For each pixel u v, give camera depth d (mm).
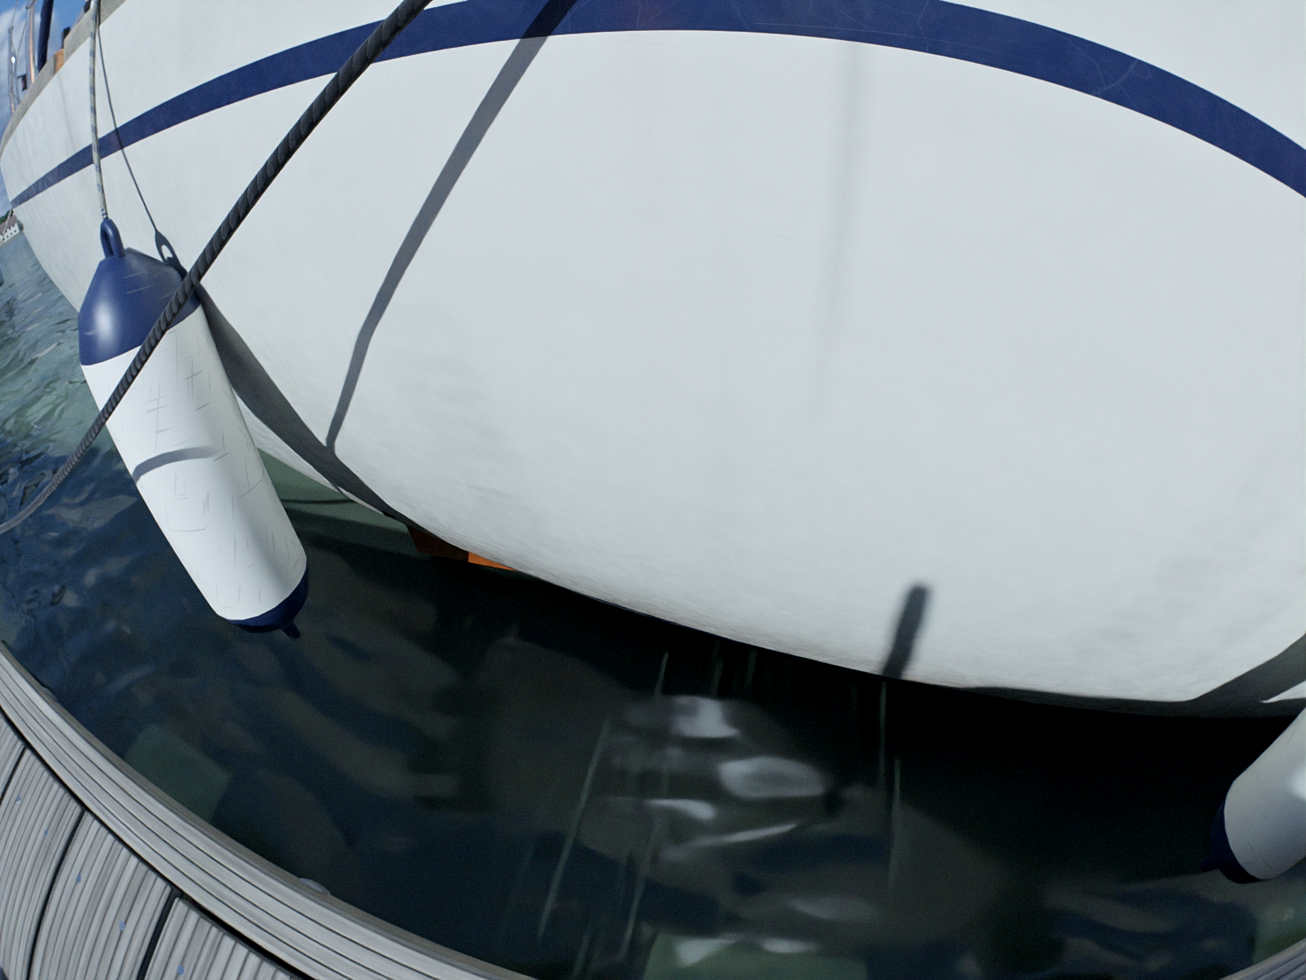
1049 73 173
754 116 233
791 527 449
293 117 293
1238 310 202
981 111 198
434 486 626
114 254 382
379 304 398
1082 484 315
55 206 501
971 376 294
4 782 251
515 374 408
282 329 468
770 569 511
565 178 285
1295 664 383
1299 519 259
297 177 331
